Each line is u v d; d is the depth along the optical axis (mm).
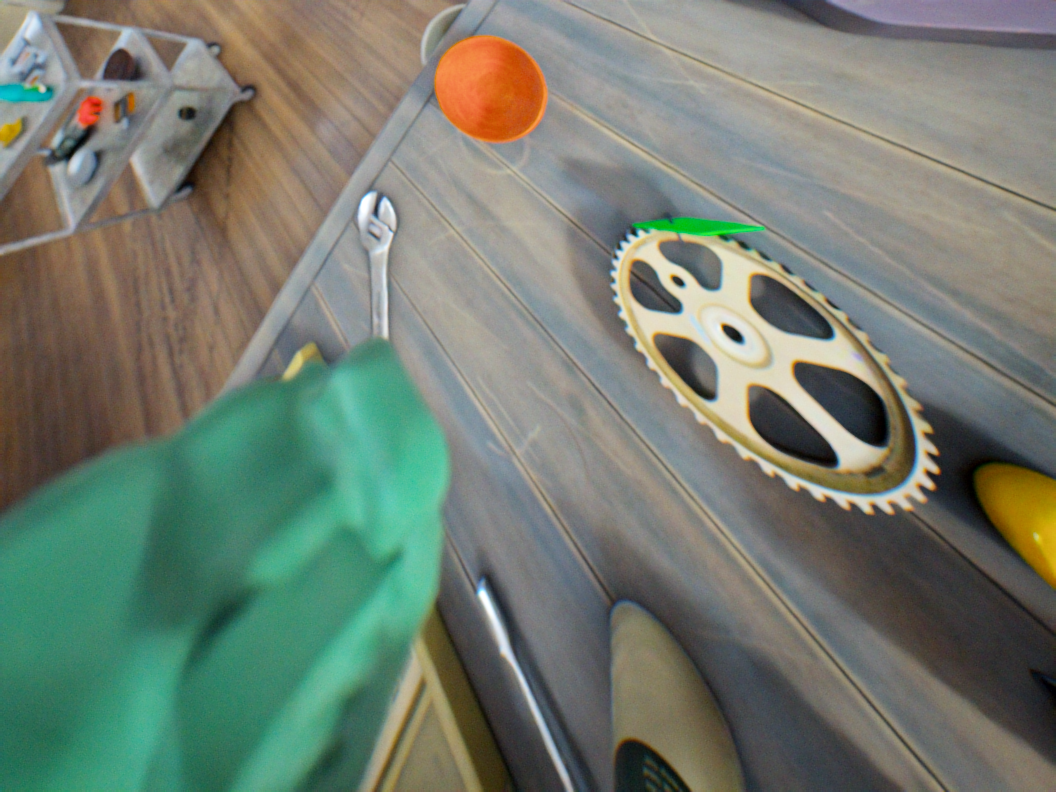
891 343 352
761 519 367
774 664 360
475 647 437
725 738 357
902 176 362
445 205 513
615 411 408
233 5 2202
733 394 363
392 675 58
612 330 416
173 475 51
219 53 2163
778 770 357
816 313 367
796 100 391
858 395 355
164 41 2470
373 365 66
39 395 2193
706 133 410
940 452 340
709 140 409
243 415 59
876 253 360
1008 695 326
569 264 440
